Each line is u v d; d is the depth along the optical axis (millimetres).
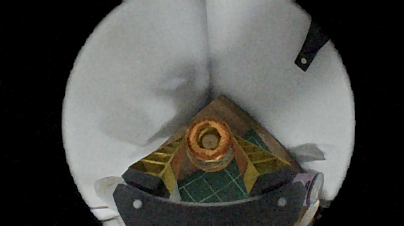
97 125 70
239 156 91
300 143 122
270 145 181
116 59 53
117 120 111
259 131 198
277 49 68
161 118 215
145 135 203
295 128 121
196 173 164
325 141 56
